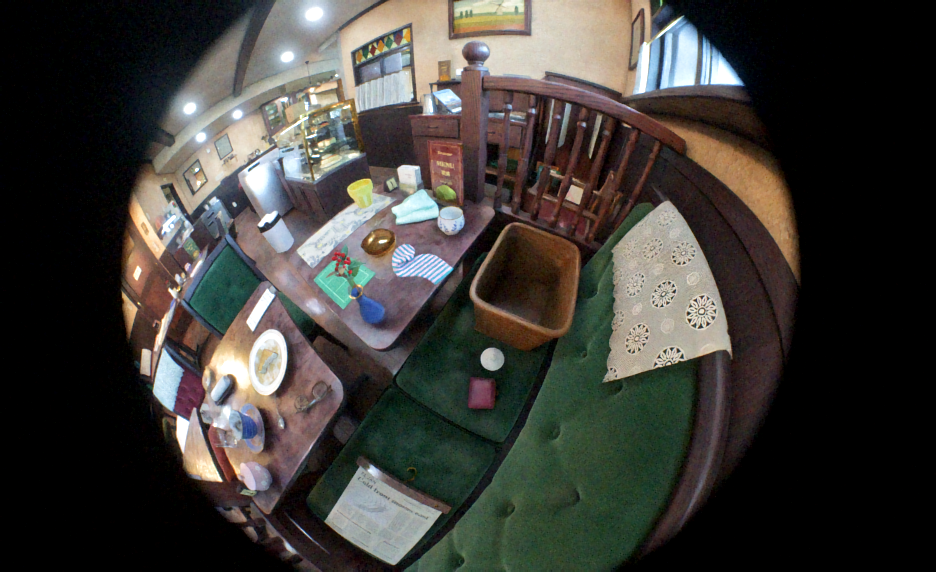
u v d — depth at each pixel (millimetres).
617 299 314
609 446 131
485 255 835
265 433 188
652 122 214
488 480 356
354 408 754
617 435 134
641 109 393
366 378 838
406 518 217
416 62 1191
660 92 144
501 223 775
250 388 248
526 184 1550
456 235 583
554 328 452
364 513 203
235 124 1312
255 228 1929
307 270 506
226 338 315
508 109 429
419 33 876
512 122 1042
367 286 469
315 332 698
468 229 600
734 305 71
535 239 606
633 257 308
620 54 411
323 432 245
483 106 454
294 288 1221
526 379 516
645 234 291
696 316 118
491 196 1680
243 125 1540
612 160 963
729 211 82
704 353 83
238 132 1522
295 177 1265
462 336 609
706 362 74
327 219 1424
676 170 256
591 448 155
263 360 288
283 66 957
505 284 721
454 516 265
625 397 169
